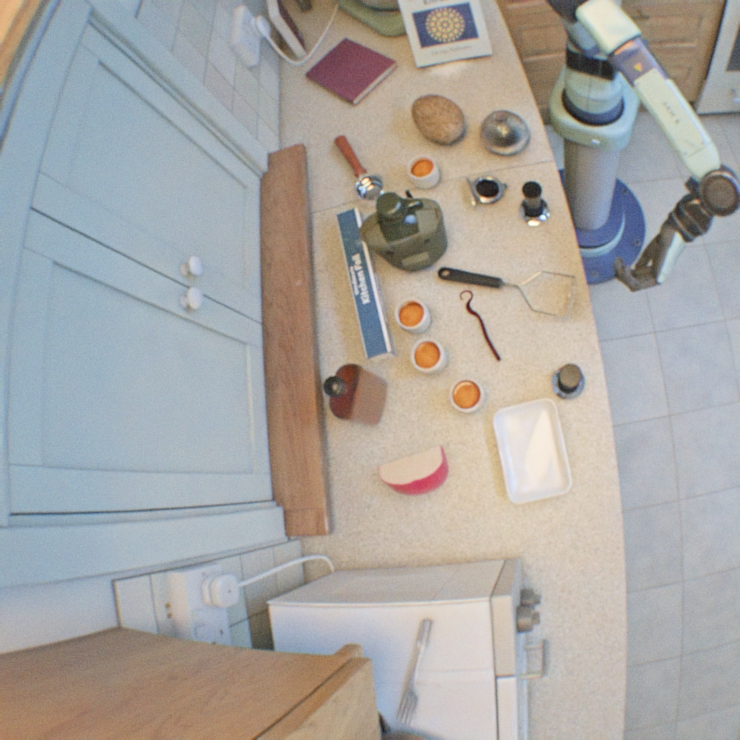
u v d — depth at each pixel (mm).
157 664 388
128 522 560
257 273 1031
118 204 655
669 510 1551
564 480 854
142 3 676
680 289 1668
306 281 1009
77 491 511
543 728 773
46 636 405
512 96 1026
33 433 465
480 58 1069
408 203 838
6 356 426
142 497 617
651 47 1345
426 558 914
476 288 977
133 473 610
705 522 1495
